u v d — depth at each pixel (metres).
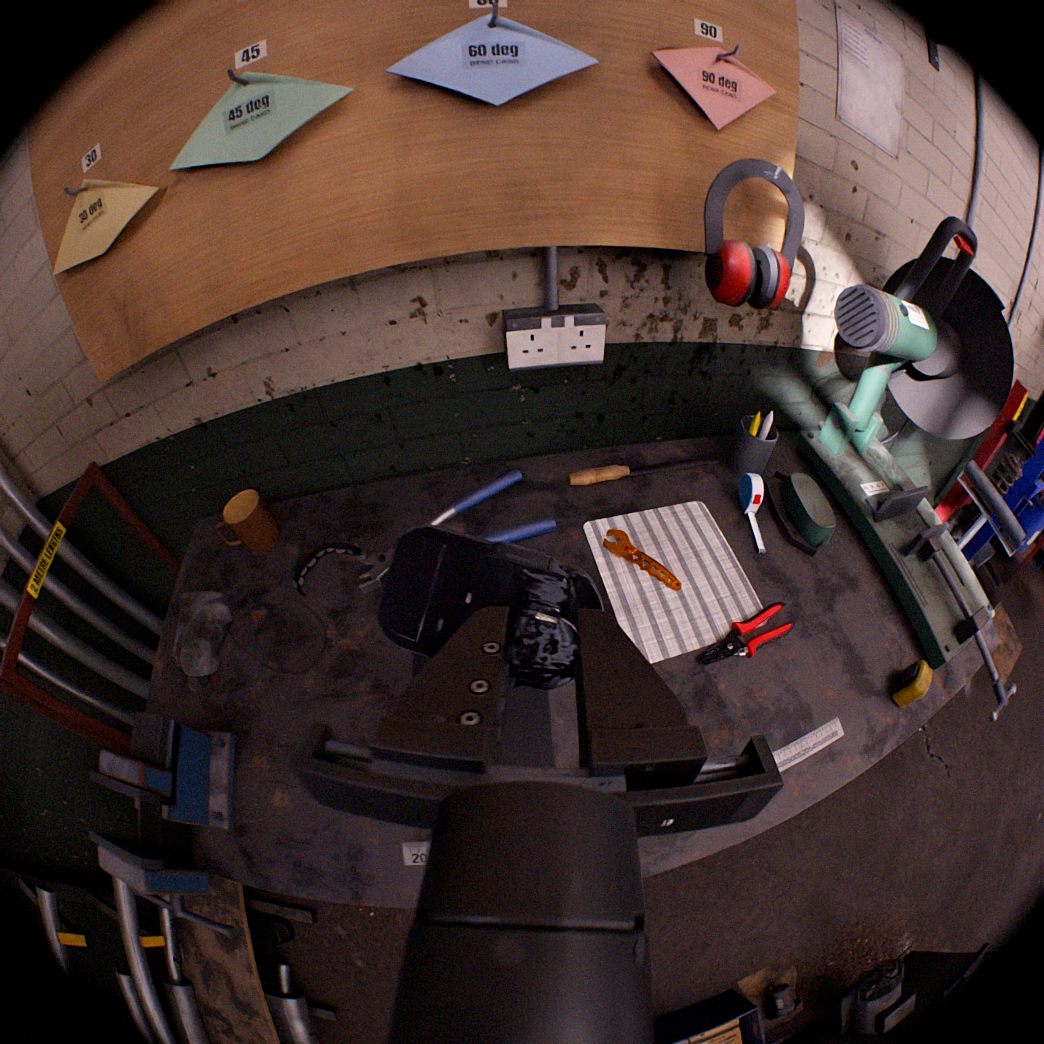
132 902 0.239
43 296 0.223
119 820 0.481
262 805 0.363
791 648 0.481
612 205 0.376
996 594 1.261
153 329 0.347
